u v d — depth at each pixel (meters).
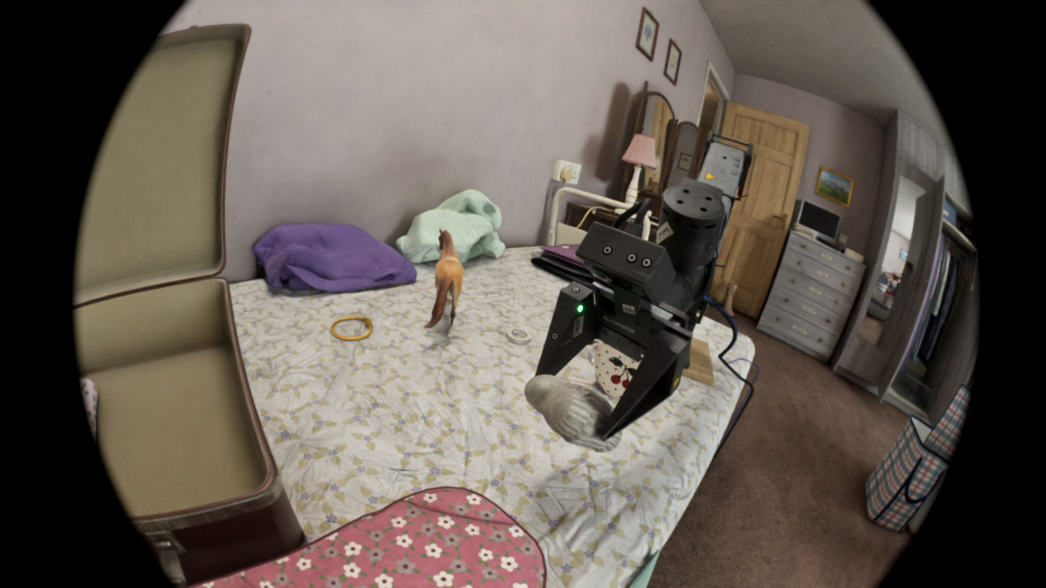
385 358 0.536
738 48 2.263
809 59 1.757
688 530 0.896
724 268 3.281
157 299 0.316
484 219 1.016
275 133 0.608
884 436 1.416
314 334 0.539
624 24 1.314
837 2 0.826
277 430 0.337
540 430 0.463
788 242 2.552
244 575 0.092
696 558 0.792
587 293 0.335
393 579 0.123
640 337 0.326
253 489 0.249
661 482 0.402
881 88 1.341
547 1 0.971
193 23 0.294
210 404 0.316
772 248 2.909
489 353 0.617
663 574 0.743
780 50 1.901
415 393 0.479
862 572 0.545
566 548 0.298
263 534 0.169
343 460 0.336
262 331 0.503
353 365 0.497
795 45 1.682
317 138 0.694
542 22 1.006
